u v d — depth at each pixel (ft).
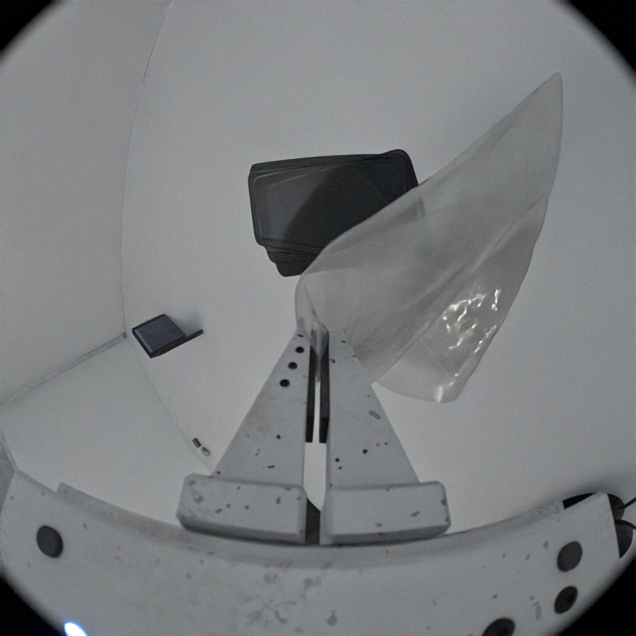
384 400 0.873
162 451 3.434
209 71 0.788
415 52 0.412
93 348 3.419
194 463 3.577
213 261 1.223
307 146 0.695
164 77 0.972
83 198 1.540
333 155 0.657
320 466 1.331
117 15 0.603
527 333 0.512
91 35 0.612
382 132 0.555
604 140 0.252
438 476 0.836
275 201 0.844
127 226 1.962
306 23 0.506
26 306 1.802
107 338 3.509
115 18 0.613
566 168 0.338
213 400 1.984
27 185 1.063
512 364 0.558
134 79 1.061
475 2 0.258
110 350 3.644
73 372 3.208
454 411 0.712
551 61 0.244
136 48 0.878
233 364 1.487
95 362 3.451
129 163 1.552
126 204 1.825
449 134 0.466
